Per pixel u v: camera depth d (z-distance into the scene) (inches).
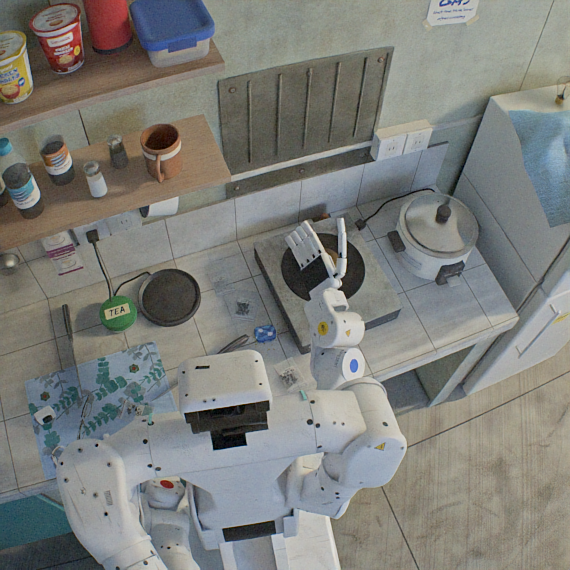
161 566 31.31
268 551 66.93
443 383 84.02
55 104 35.49
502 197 66.74
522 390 93.89
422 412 91.86
